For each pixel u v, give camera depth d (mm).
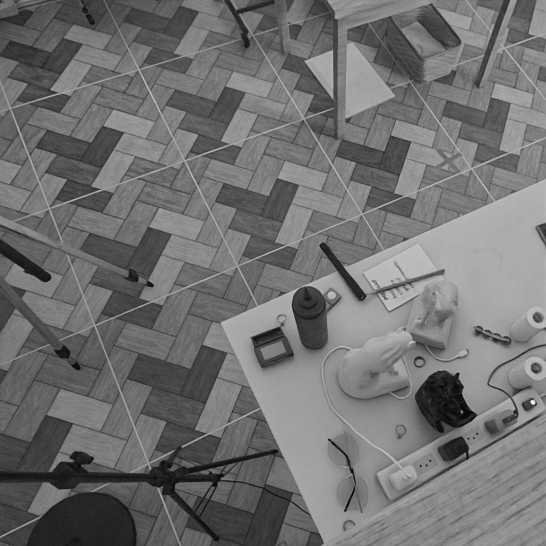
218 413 1459
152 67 1894
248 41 1930
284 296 797
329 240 1695
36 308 1524
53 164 1707
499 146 1903
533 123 1958
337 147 1836
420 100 1950
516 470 244
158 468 861
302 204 1736
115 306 1548
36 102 1792
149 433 1423
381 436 731
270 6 2061
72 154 1728
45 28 1916
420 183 1811
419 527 231
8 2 1751
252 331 771
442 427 723
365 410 743
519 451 248
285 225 1701
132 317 1540
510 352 796
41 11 1945
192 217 1681
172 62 1911
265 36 1999
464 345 793
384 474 680
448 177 1831
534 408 731
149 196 1695
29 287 1546
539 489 242
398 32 1904
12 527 1310
